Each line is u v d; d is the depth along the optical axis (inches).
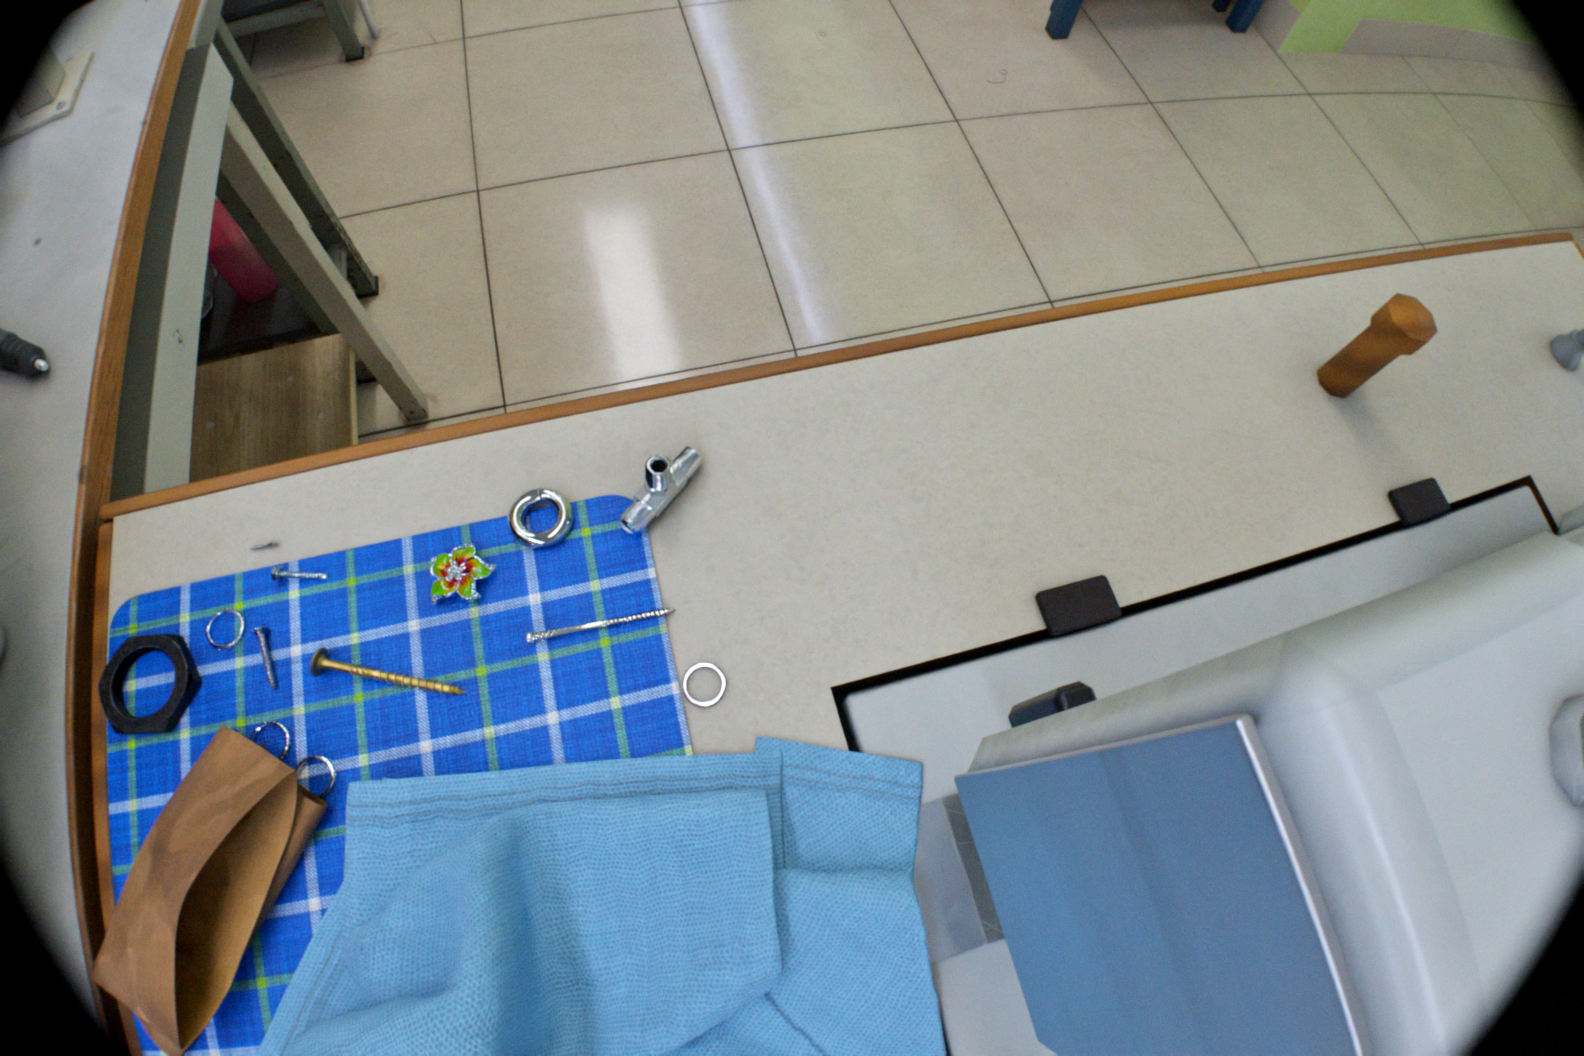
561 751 13.17
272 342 43.17
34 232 17.03
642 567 14.61
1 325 15.85
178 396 19.10
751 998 11.10
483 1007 9.31
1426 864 3.45
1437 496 16.41
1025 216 58.64
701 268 54.34
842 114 61.80
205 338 42.27
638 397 16.18
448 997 9.19
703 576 14.69
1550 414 18.08
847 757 13.45
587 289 52.94
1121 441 16.58
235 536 14.30
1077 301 55.62
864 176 59.11
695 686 13.85
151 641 12.97
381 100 59.45
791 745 13.47
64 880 11.42
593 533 14.81
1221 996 4.65
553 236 54.63
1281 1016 4.05
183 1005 10.36
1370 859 3.63
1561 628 3.96
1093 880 6.30
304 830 11.81
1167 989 5.35
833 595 14.72
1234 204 61.35
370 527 14.60
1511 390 18.25
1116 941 6.06
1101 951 6.39
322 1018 11.00
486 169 56.88
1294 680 4.11
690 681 13.88
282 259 37.69
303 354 39.59
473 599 14.13
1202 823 4.59
